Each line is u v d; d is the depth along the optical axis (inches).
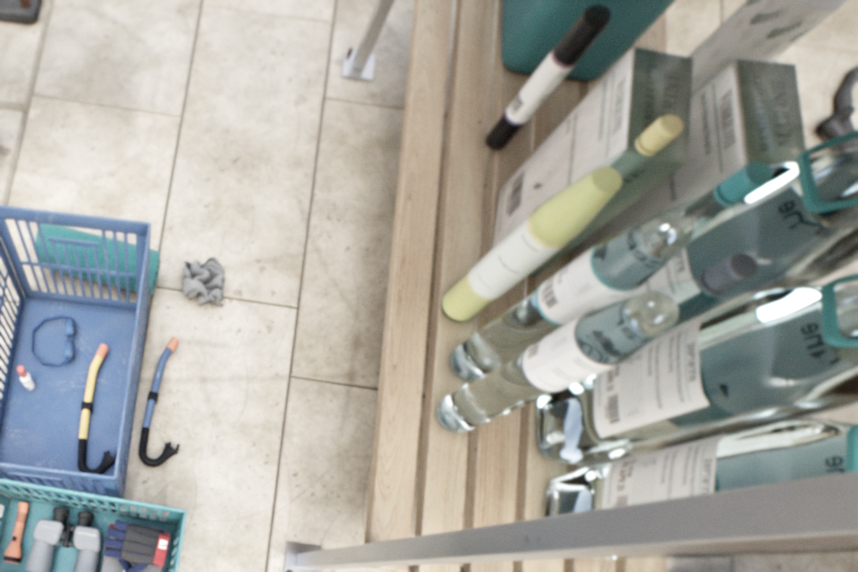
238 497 35.92
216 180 39.79
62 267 33.41
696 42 42.06
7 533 35.07
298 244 38.97
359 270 38.70
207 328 37.90
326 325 37.99
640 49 20.77
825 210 15.74
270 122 40.63
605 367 17.94
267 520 35.68
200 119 40.64
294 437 36.60
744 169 14.34
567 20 26.79
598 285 18.42
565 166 23.32
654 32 30.35
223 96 40.98
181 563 35.18
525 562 25.39
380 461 26.16
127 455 34.88
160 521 34.51
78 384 36.78
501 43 30.04
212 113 40.73
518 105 26.51
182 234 39.05
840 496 7.84
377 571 35.15
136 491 35.95
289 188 39.72
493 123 29.81
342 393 37.14
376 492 25.90
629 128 20.19
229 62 41.48
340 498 35.93
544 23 27.17
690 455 19.04
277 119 40.68
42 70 41.31
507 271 22.97
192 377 37.29
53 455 35.95
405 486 25.96
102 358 36.27
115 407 36.52
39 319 37.55
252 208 39.43
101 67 41.39
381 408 26.72
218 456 36.38
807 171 15.97
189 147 40.24
